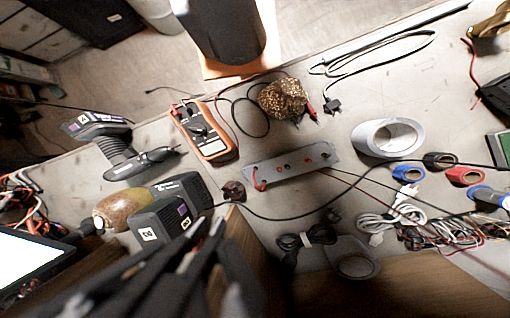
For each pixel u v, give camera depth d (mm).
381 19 890
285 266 285
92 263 306
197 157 306
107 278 74
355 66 249
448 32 229
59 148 1268
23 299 225
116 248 352
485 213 270
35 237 248
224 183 310
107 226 232
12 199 321
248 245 269
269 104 237
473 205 270
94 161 331
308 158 241
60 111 1205
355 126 265
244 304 60
